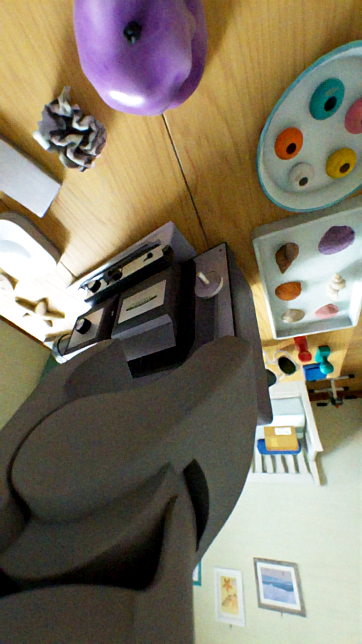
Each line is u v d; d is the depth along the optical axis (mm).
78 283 422
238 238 352
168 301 256
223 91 225
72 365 136
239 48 205
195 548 102
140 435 81
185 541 82
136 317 276
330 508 2313
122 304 311
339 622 1951
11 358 1789
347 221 317
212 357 121
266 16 192
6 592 83
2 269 420
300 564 2184
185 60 136
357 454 2464
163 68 137
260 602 2137
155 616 59
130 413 91
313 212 305
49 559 66
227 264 320
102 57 135
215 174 283
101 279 393
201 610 2244
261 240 346
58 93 232
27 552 69
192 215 326
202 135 253
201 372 108
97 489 71
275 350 605
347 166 251
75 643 51
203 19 179
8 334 1800
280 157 246
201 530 110
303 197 288
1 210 331
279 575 2186
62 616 54
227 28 197
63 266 409
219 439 103
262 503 2508
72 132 255
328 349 566
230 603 2199
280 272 392
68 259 396
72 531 71
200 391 95
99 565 66
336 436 2607
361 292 394
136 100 148
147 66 137
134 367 305
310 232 332
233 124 244
